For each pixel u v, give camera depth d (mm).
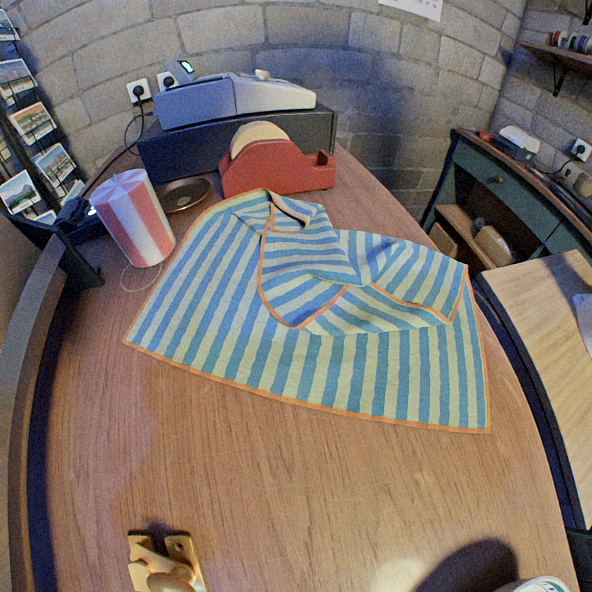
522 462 110
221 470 141
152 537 104
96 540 93
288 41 526
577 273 250
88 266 221
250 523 118
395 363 182
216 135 335
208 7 388
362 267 233
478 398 153
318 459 144
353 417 161
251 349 197
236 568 95
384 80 661
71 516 101
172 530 110
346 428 156
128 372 186
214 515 120
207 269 252
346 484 132
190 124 328
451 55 535
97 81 471
